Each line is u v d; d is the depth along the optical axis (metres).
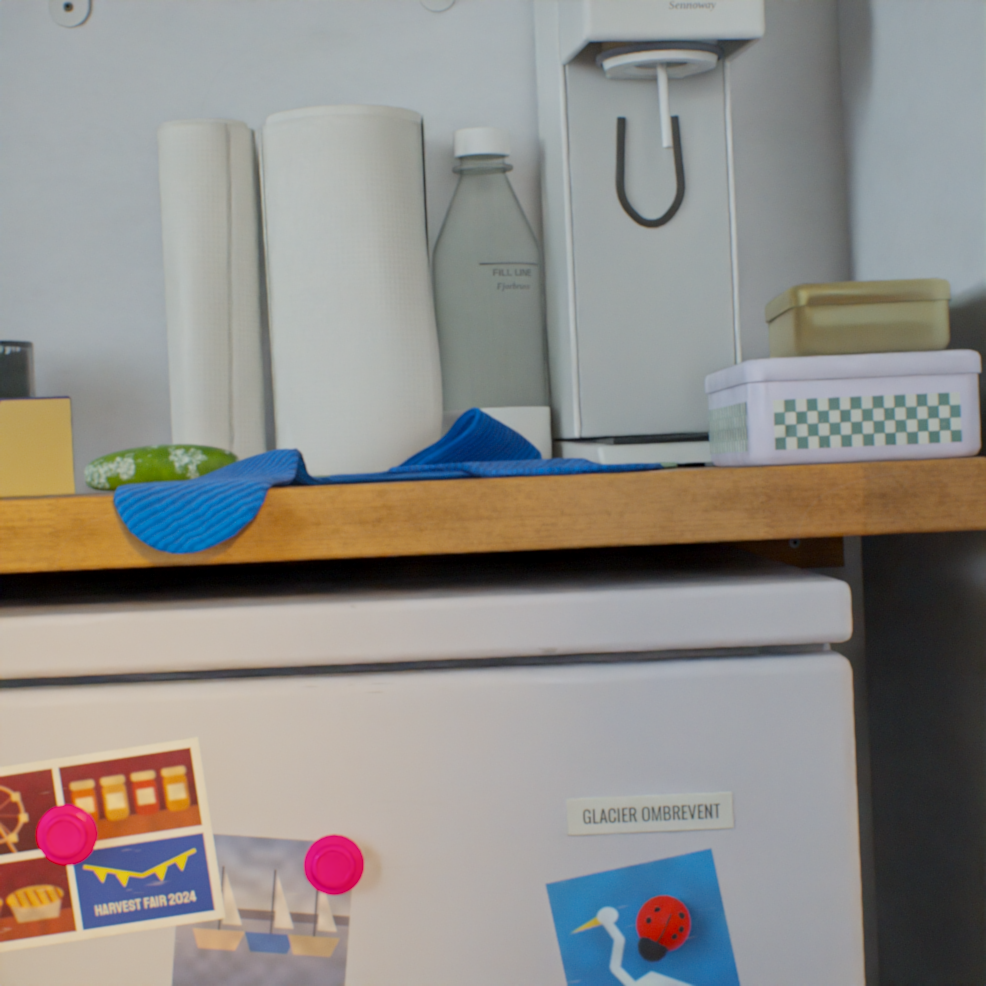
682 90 1.701
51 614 1.223
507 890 1.219
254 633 1.213
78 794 1.217
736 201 1.826
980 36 1.330
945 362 1.276
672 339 1.700
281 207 1.707
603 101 1.692
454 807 1.218
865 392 1.277
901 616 1.665
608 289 1.693
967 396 1.279
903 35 1.561
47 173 1.822
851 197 1.802
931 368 1.276
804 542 1.807
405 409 1.683
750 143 1.825
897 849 1.723
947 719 1.513
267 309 1.824
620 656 1.280
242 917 1.218
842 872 1.220
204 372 1.713
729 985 1.220
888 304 1.321
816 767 1.219
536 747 1.218
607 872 1.219
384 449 1.682
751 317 1.827
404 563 1.703
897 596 1.677
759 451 1.278
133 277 1.823
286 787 1.218
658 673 1.219
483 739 1.218
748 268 1.826
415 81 1.823
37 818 1.217
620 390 1.695
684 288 1.701
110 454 1.561
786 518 1.234
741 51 1.657
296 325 1.699
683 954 1.220
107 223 1.823
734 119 1.825
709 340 1.704
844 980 1.221
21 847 1.217
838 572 1.829
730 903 1.220
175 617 1.213
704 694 1.219
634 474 1.234
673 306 1.700
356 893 1.218
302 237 1.693
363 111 1.688
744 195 1.826
